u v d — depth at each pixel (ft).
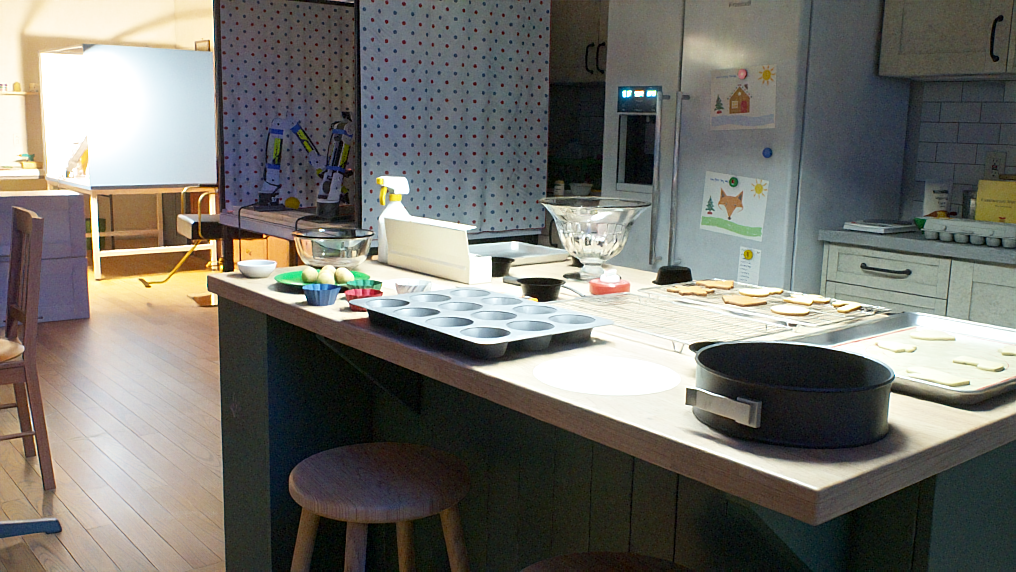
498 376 4.382
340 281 6.460
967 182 11.718
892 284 10.517
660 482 4.855
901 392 4.263
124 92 23.178
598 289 6.422
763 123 10.893
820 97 10.831
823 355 4.121
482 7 13.004
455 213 13.226
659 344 5.080
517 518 5.806
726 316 5.860
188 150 24.378
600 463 5.189
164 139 23.953
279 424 6.571
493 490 5.970
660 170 12.159
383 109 12.284
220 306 6.986
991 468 4.017
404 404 6.511
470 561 6.235
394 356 5.048
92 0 29.508
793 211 10.823
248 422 6.779
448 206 13.111
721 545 4.581
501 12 13.241
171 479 10.924
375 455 5.969
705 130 11.546
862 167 11.594
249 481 6.859
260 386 6.565
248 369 6.696
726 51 11.204
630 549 5.068
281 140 14.634
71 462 11.379
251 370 6.658
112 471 11.124
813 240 11.160
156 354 16.522
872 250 10.666
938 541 3.798
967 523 3.946
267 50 15.760
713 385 3.688
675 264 12.105
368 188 12.270
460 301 5.556
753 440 3.557
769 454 3.421
